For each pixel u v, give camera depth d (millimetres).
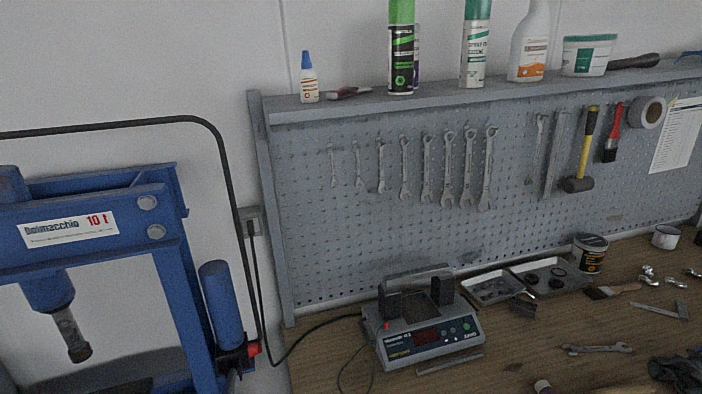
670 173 1532
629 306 1261
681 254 1523
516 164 1274
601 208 1493
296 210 1095
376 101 799
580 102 1249
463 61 901
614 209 1519
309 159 1044
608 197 1479
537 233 1442
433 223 1269
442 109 1106
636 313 1230
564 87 917
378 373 1058
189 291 813
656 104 1301
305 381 1045
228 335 913
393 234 1237
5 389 1041
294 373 1071
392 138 1095
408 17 797
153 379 1031
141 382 1001
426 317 1143
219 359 916
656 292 1319
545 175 1334
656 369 1029
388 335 1086
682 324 1178
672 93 1356
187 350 872
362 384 1027
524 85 906
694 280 1371
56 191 748
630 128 1365
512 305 1250
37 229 665
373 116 1050
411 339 1088
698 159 1548
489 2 838
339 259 1212
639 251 1556
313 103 815
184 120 722
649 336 1139
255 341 990
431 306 1188
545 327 1189
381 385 1021
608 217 1526
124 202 691
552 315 1237
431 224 1268
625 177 1462
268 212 1052
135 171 777
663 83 1324
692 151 1517
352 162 1087
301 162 1041
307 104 806
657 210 1604
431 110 1096
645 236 1661
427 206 1233
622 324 1188
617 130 1304
